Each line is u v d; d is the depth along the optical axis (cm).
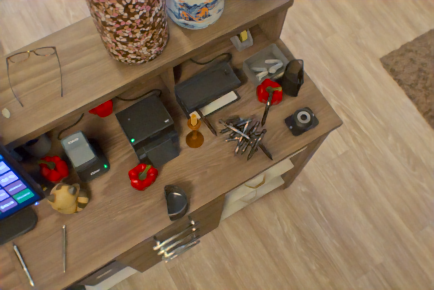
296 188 228.9
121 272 203.4
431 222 224.4
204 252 216.9
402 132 241.0
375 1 270.2
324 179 230.9
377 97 247.9
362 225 223.1
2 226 128.3
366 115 244.0
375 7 268.7
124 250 128.7
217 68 138.7
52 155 138.0
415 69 252.7
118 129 141.5
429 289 213.3
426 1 271.1
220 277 213.0
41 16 261.1
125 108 131.3
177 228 153.1
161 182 135.9
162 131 130.3
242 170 137.7
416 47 257.4
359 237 221.1
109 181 135.6
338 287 212.7
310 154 174.4
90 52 125.7
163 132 131.3
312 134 142.4
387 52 258.0
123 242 129.4
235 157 139.1
